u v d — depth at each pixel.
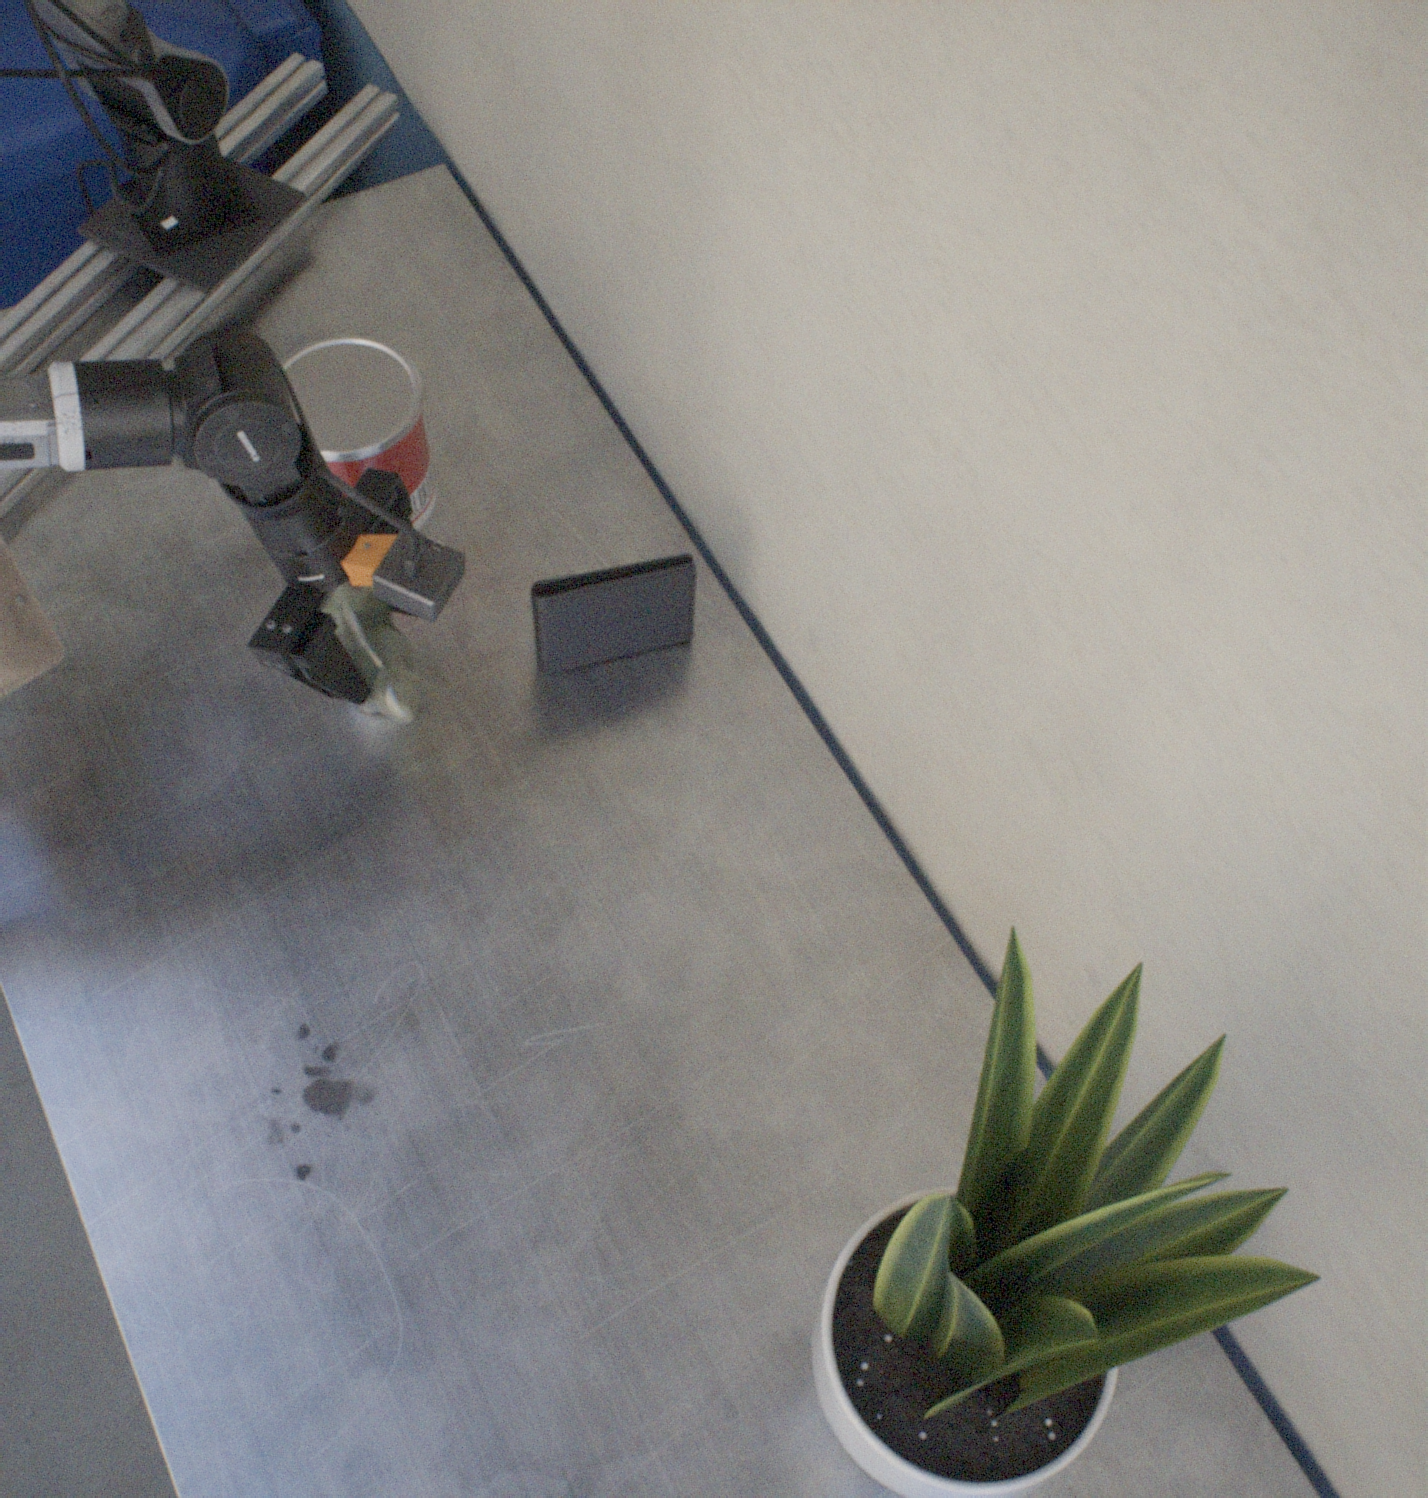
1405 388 0.551
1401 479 0.570
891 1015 1.064
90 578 1.222
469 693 1.179
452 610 1.214
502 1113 1.027
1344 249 0.551
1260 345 0.607
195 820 1.124
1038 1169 0.715
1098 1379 0.842
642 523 1.257
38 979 1.065
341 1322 0.963
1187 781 0.775
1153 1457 0.936
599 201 1.174
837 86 0.808
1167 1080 0.920
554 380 1.327
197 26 1.504
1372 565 0.601
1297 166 0.555
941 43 0.714
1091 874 0.902
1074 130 0.655
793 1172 1.012
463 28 1.293
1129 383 0.690
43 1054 1.040
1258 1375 0.968
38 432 0.895
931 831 1.086
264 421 0.926
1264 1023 0.800
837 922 1.096
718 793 1.142
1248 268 0.597
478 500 1.265
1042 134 0.675
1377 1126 0.747
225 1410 0.938
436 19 1.346
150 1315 0.963
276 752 1.152
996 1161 0.709
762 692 1.184
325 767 1.146
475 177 1.426
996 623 0.885
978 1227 0.762
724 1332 0.965
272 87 1.449
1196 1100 0.668
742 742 1.163
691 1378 0.952
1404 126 0.508
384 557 1.012
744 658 1.198
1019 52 0.667
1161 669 0.756
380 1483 0.921
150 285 1.370
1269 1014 0.792
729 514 1.191
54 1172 1.870
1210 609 0.702
